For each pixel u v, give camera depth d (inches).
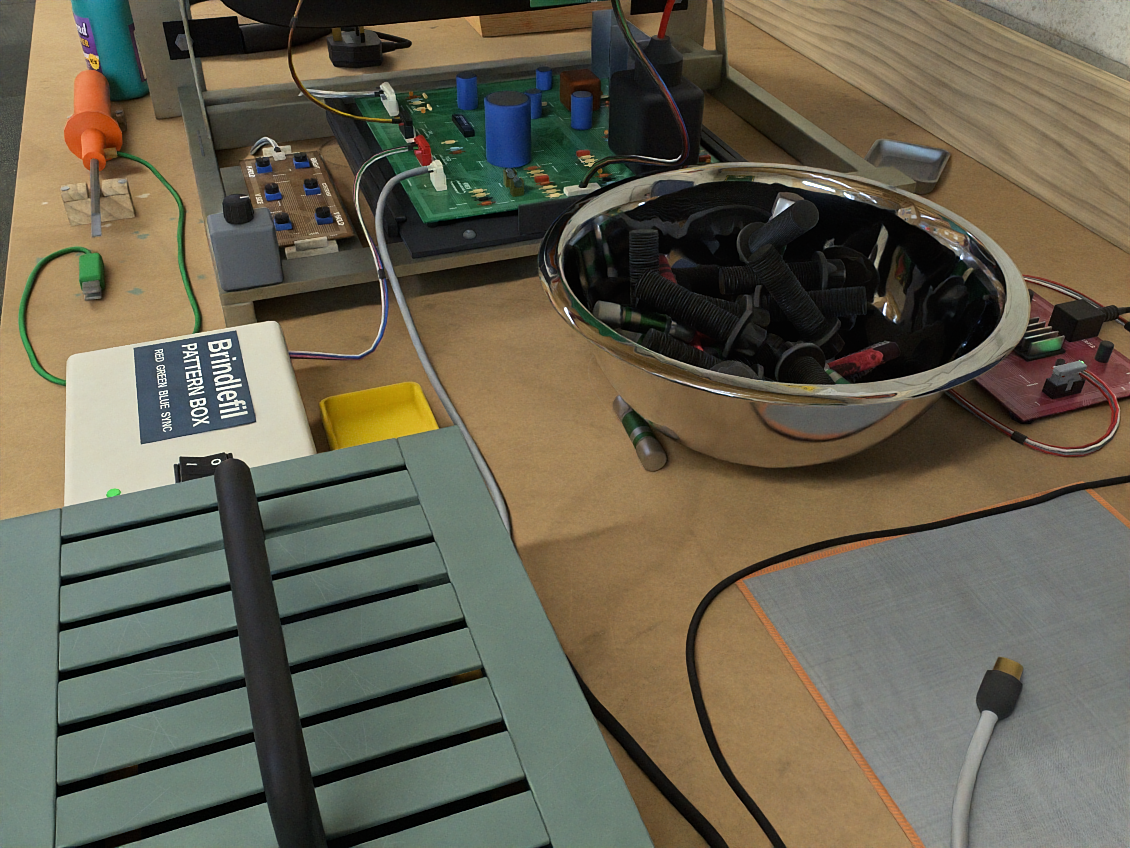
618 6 23.04
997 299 19.74
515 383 23.55
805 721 16.40
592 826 9.54
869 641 17.66
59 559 12.14
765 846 14.71
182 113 33.38
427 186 27.56
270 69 39.64
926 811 15.14
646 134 27.25
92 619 13.93
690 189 23.79
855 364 21.90
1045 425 22.60
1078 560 19.27
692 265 24.38
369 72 39.53
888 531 19.68
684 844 14.72
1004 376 23.60
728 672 17.15
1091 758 15.89
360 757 10.08
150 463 17.79
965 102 33.64
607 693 16.77
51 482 20.64
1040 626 17.98
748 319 20.32
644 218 23.48
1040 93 30.62
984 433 22.34
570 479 20.95
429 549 12.35
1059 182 30.63
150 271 27.32
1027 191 31.91
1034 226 30.14
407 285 26.95
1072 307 24.83
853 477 21.12
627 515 20.13
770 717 16.45
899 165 32.99
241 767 9.97
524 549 19.35
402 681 10.81
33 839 9.36
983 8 33.18
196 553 13.90
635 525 19.91
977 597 18.50
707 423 18.66
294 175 28.80
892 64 36.68
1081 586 18.75
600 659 17.32
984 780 15.56
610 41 32.03
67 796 9.70
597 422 22.45
